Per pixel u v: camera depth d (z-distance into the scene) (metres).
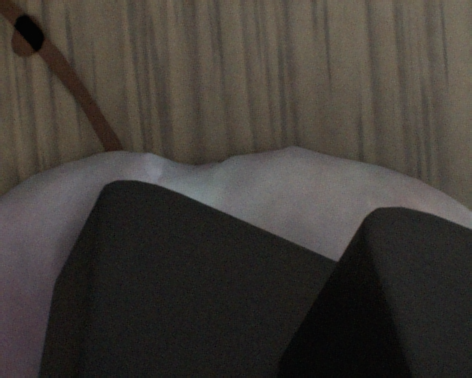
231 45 0.101
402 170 0.100
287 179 0.076
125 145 0.104
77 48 0.104
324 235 0.071
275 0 0.100
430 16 0.098
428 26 0.098
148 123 0.104
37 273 0.073
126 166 0.081
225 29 0.101
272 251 0.058
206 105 0.102
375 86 0.100
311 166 0.078
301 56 0.100
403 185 0.078
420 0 0.098
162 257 0.052
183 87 0.102
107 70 0.103
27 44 0.104
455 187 0.100
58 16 0.103
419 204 0.076
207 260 0.054
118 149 0.104
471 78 0.098
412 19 0.098
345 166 0.079
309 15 0.099
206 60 0.102
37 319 0.071
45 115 0.105
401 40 0.098
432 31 0.098
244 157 0.082
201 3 0.101
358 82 0.100
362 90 0.100
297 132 0.101
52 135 0.105
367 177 0.077
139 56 0.103
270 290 0.054
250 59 0.101
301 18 0.100
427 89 0.099
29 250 0.075
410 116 0.099
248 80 0.101
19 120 0.106
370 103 0.100
